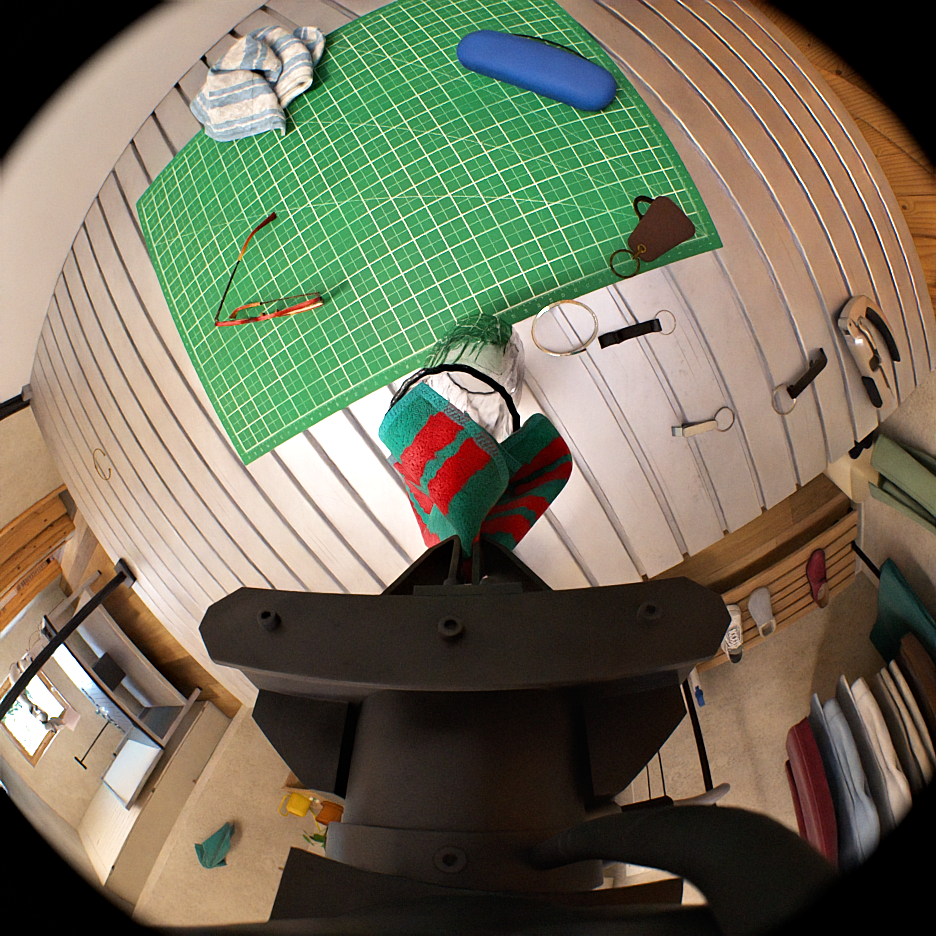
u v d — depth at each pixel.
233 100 0.241
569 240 0.320
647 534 0.430
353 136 0.296
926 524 0.469
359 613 0.075
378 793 0.059
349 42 0.235
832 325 0.293
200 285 0.378
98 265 0.381
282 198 0.330
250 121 0.274
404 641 0.070
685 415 0.372
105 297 0.398
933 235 0.234
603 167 0.283
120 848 0.851
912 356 0.265
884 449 0.649
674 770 1.083
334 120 0.287
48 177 0.182
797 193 0.241
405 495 0.453
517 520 0.170
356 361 0.396
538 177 0.298
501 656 0.066
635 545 0.438
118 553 0.627
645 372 0.361
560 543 0.450
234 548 0.536
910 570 0.705
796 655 1.118
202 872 0.806
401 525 0.470
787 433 0.360
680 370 0.354
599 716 0.081
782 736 0.882
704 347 0.351
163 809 1.459
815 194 0.232
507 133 0.282
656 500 0.412
